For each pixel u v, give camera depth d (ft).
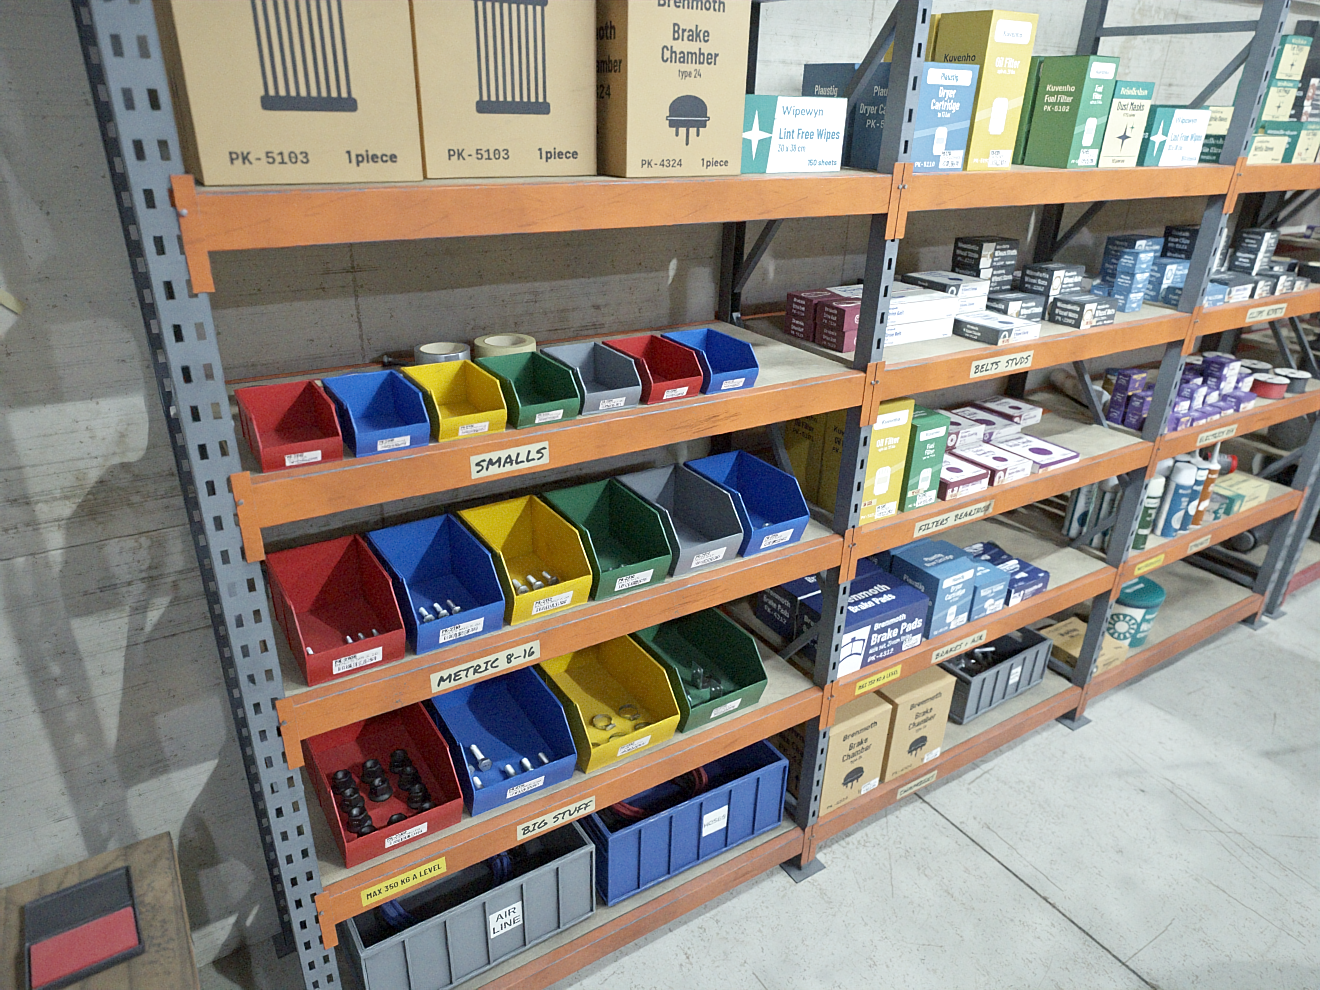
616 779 5.715
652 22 4.084
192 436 3.537
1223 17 8.771
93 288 4.539
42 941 3.234
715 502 5.762
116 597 5.174
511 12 3.899
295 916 4.729
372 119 3.661
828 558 6.032
